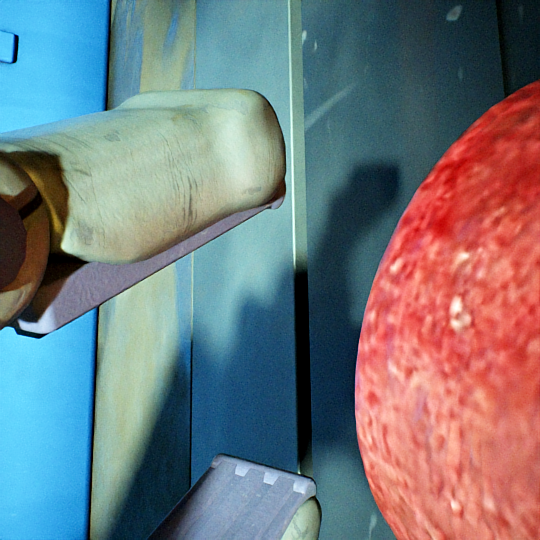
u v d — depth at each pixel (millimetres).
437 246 67
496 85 156
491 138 70
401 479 70
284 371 237
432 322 64
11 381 453
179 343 335
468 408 59
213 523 84
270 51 270
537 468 52
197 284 320
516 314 56
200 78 341
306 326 235
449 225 66
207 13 340
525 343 54
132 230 52
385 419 70
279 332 242
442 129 172
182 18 376
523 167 63
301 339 233
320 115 230
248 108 66
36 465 450
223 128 63
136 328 404
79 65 520
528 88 75
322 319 218
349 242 207
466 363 59
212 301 301
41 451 454
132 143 54
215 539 81
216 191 62
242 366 267
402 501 71
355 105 211
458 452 60
